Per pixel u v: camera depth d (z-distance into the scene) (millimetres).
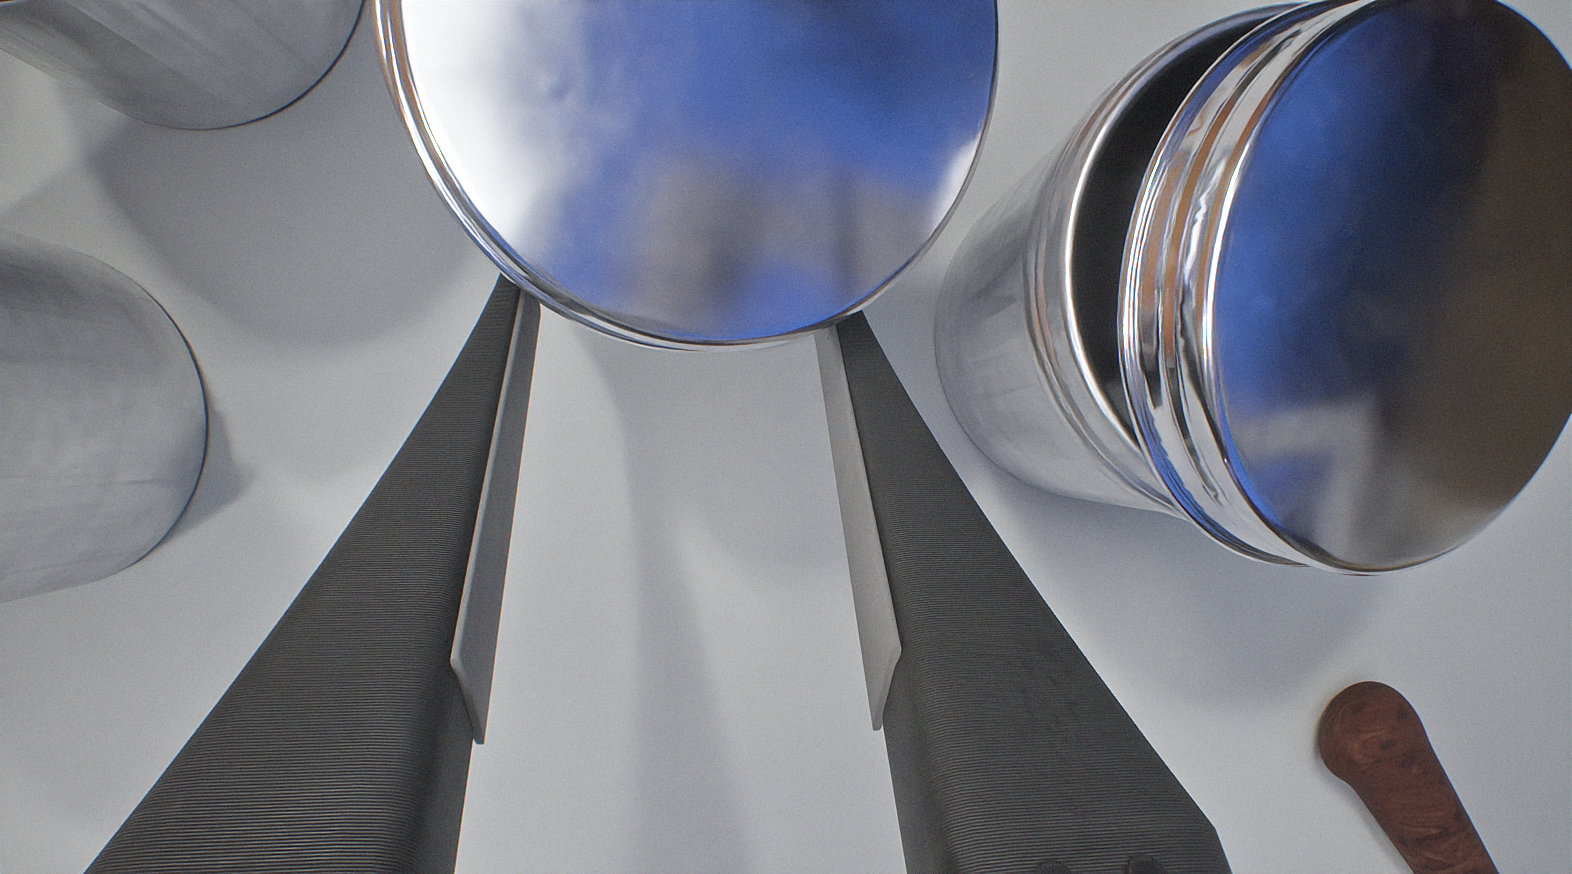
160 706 244
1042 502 257
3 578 190
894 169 146
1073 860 103
